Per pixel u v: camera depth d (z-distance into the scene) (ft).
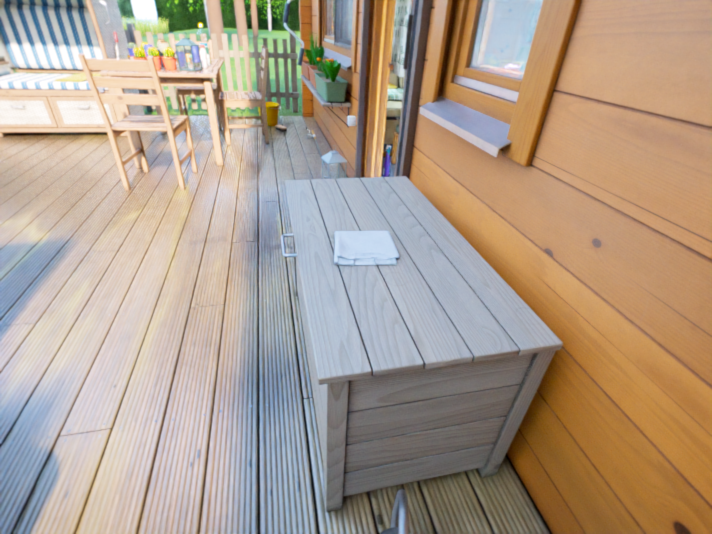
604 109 2.382
